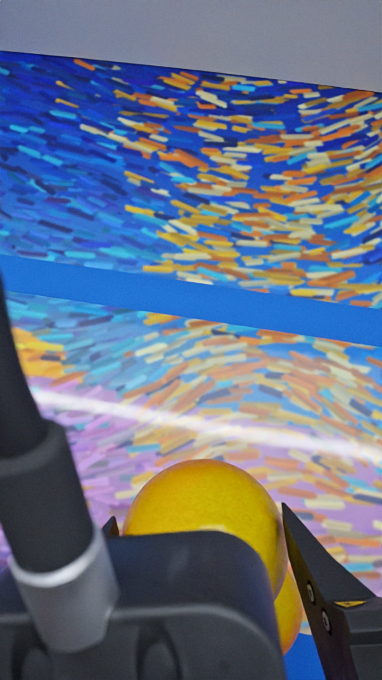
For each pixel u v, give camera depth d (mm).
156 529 196
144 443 385
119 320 414
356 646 128
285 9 402
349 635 127
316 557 171
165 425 388
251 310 412
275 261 423
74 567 54
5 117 475
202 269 424
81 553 55
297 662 339
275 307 412
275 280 418
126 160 456
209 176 448
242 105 469
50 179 454
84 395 397
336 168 446
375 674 121
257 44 440
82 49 480
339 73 455
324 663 165
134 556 75
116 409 393
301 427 384
